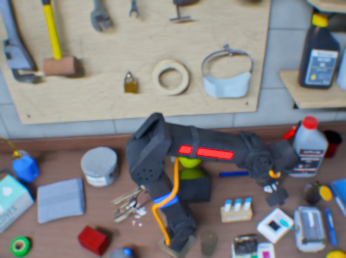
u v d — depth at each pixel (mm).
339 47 791
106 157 1016
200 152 584
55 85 965
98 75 951
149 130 605
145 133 607
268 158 641
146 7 819
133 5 776
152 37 878
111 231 868
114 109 1040
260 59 937
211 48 909
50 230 868
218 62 941
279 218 846
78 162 1100
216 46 905
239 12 836
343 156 1062
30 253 802
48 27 777
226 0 812
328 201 907
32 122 1058
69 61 833
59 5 796
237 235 842
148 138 617
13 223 884
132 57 917
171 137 543
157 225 882
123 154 1127
